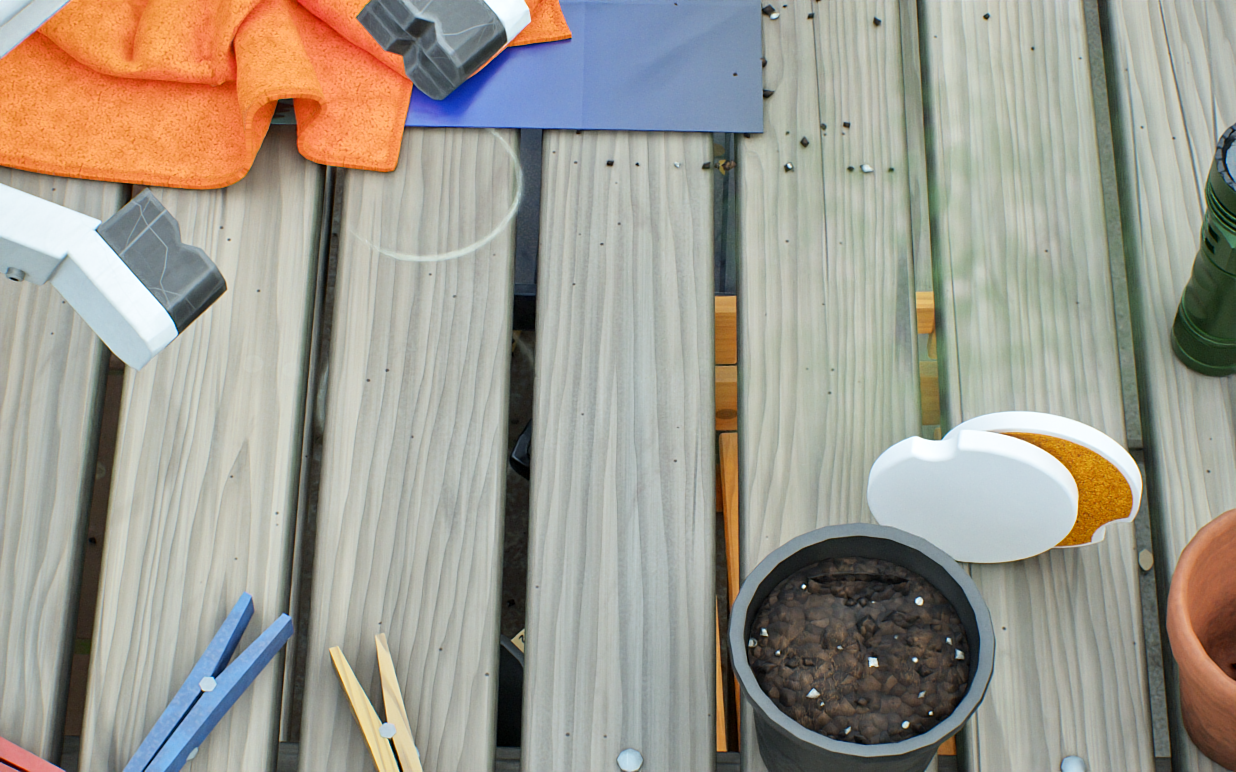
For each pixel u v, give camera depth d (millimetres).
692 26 1066
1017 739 914
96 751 908
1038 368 990
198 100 1042
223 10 1034
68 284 402
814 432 975
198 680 911
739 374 990
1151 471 977
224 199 1025
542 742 912
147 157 1030
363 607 937
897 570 884
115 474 964
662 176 1032
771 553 875
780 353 992
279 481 962
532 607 938
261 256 1012
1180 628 857
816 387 985
